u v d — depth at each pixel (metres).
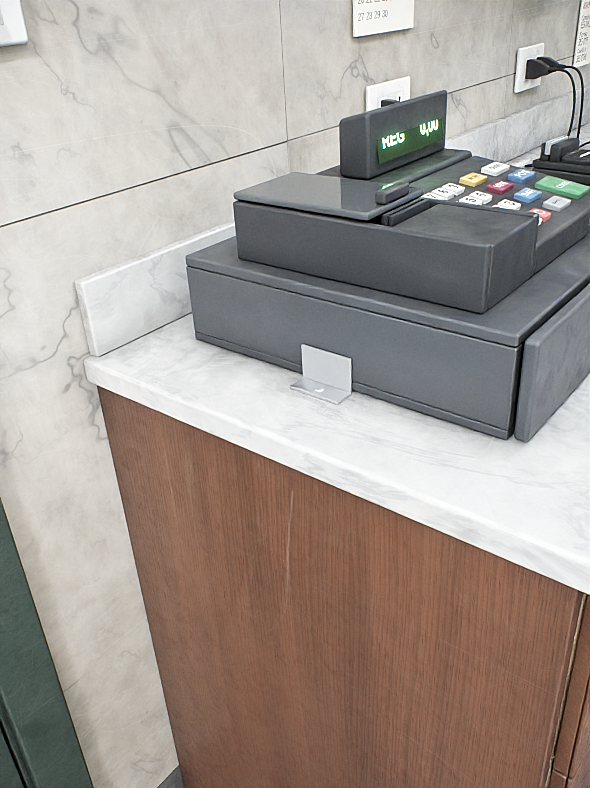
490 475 0.589
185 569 0.897
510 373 0.592
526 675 0.599
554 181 0.800
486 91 1.399
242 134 0.921
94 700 0.999
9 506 0.800
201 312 0.809
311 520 0.694
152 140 0.814
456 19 1.242
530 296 0.638
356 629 0.722
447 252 0.604
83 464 0.867
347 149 0.776
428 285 0.630
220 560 0.834
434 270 0.619
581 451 0.611
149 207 0.837
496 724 0.649
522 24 1.439
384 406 0.692
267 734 0.947
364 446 0.635
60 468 0.841
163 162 0.835
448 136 1.332
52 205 0.739
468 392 0.626
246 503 0.751
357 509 0.644
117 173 0.790
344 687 0.782
